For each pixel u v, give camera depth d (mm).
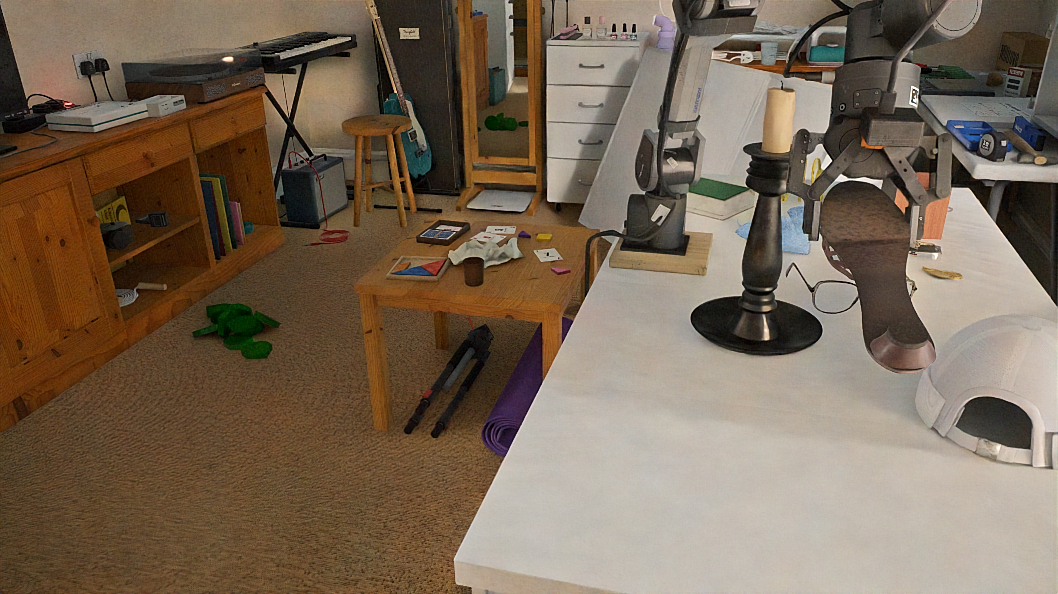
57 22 2815
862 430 820
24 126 2610
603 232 1289
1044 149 2074
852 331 1019
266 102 4095
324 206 3880
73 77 2905
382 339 2159
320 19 4237
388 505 1964
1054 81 2188
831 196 796
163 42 3334
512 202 4053
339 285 3198
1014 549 661
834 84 755
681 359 962
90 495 2021
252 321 2770
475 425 2274
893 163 739
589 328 1041
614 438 816
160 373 2579
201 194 3055
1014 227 3005
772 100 898
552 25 3942
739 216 1431
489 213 3977
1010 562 648
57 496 2019
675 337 1014
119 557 1816
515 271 2127
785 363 948
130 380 2542
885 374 921
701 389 899
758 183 928
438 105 4085
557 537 684
